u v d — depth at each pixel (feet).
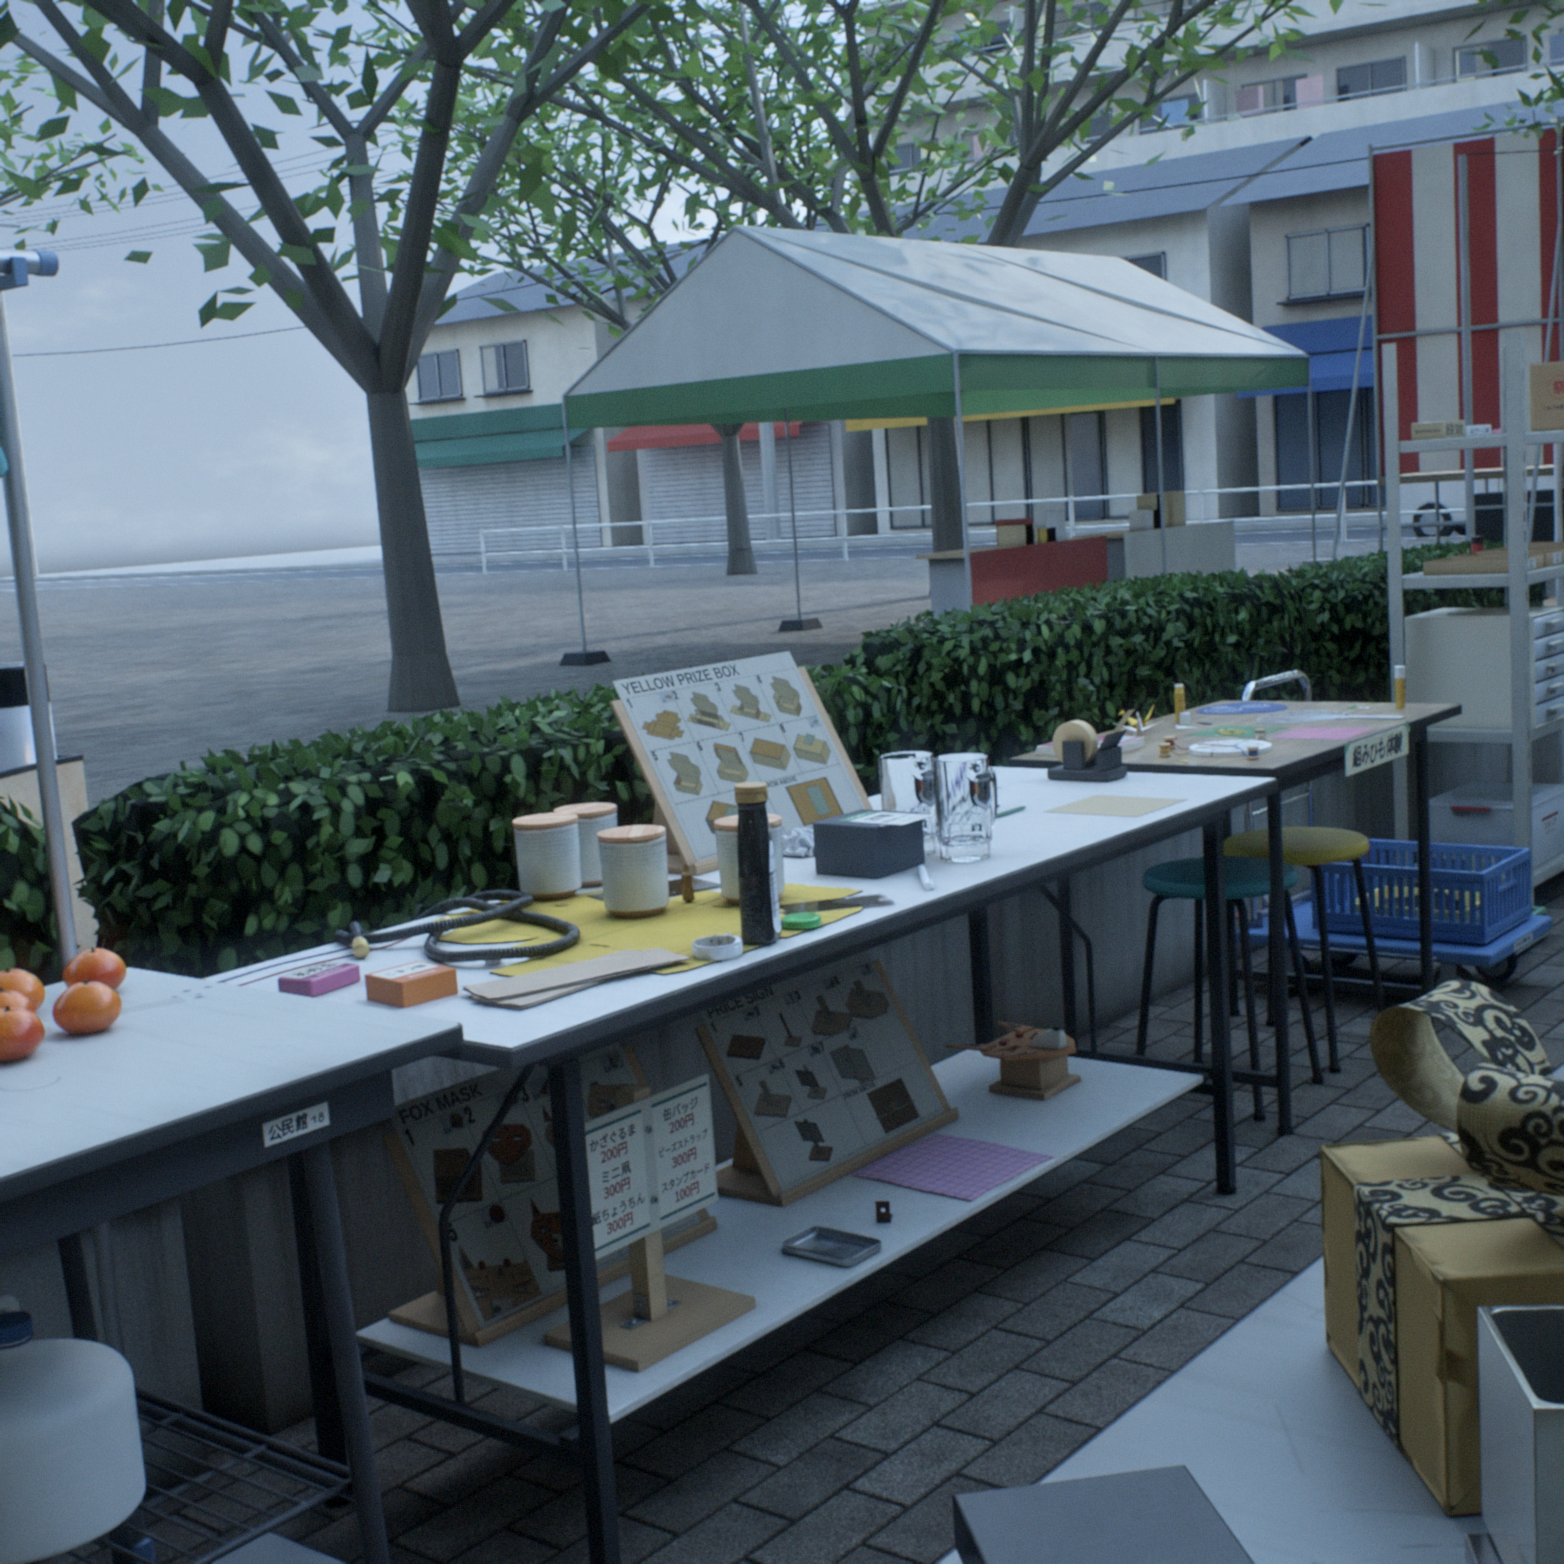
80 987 6.868
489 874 10.423
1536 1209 3.391
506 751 10.563
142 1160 5.852
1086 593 16.288
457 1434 9.140
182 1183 5.960
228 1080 6.196
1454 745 20.300
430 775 10.184
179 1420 7.291
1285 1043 12.298
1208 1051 14.218
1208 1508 2.999
